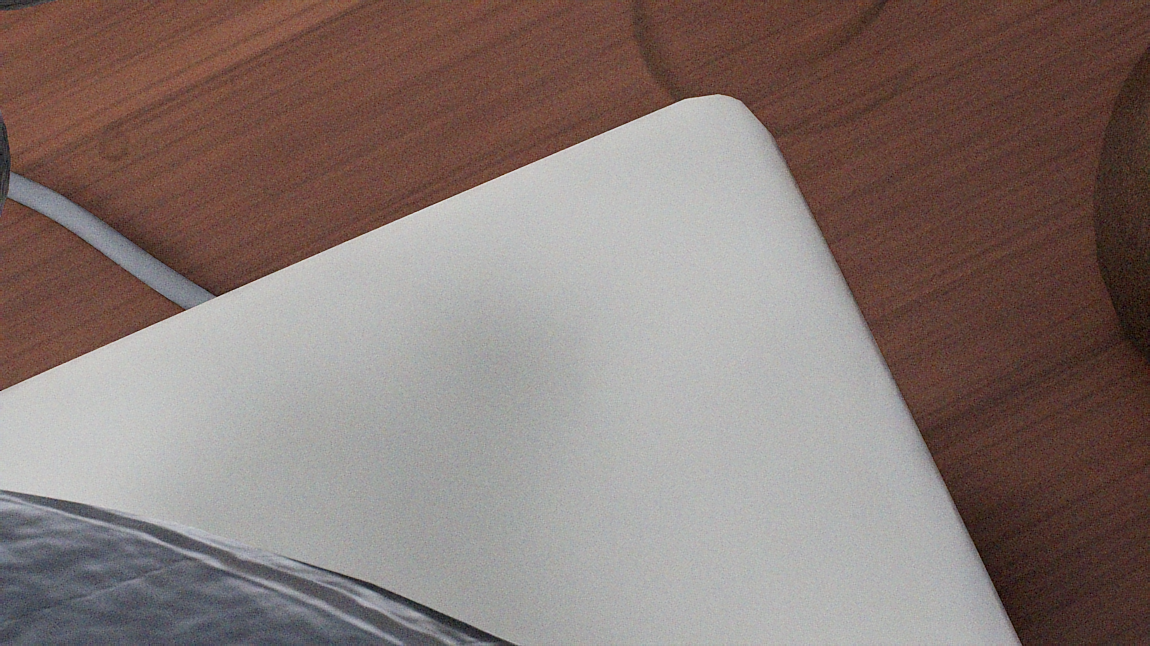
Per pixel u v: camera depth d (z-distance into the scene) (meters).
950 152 0.313
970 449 0.295
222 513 0.179
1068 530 0.288
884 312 0.305
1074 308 0.300
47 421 0.185
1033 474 0.292
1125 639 0.281
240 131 0.334
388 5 0.338
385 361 0.182
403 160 0.327
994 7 0.321
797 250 0.180
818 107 0.319
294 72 0.336
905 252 0.308
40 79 0.344
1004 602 0.285
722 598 0.169
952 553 0.168
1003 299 0.302
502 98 0.328
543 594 0.171
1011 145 0.311
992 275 0.304
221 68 0.339
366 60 0.335
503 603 0.172
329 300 0.185
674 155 0.185
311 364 0.183
